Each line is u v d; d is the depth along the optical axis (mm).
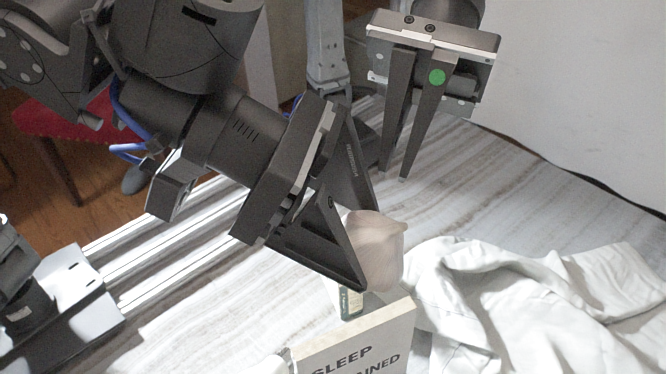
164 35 240
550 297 626
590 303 644
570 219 772
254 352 614
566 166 859
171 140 296
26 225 1781
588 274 683
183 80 259
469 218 779
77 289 650
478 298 664
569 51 757
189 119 292
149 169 357
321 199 274
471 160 888
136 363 607
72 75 263
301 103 325
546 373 578
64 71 262
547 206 795
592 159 826
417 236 753
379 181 851
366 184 372
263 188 277
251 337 630
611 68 718
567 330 611
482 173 860
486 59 340
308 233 311
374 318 441
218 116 287
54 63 260
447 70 340
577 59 750
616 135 775
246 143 293
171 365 604
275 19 1915
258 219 295
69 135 1519
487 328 629
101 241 735
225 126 290
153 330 641
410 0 936
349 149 353
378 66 382
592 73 739
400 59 348
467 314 621
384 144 370
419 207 800
